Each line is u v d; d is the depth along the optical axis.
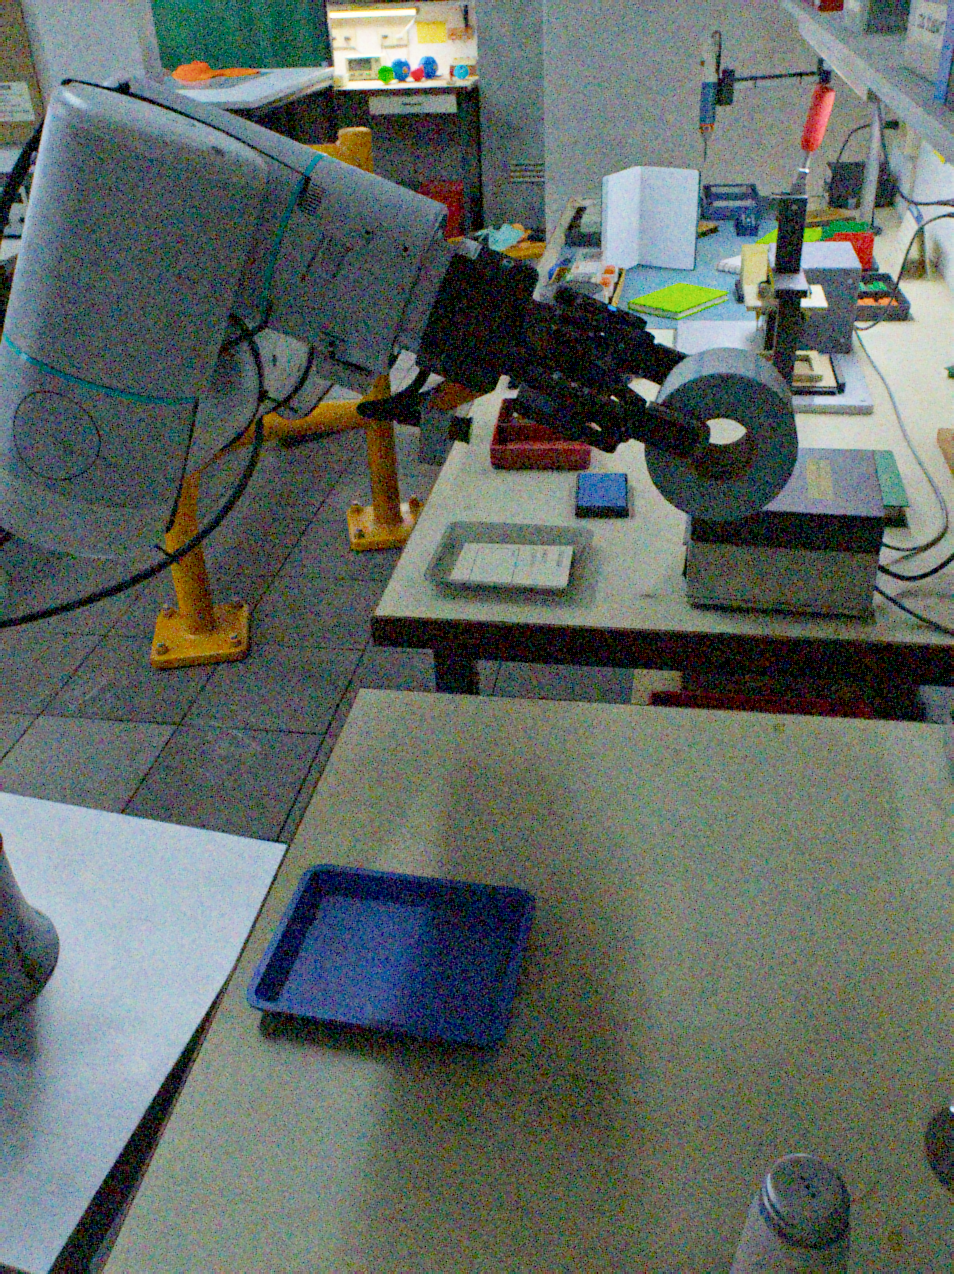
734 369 0.596
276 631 2.785
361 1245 0.599
